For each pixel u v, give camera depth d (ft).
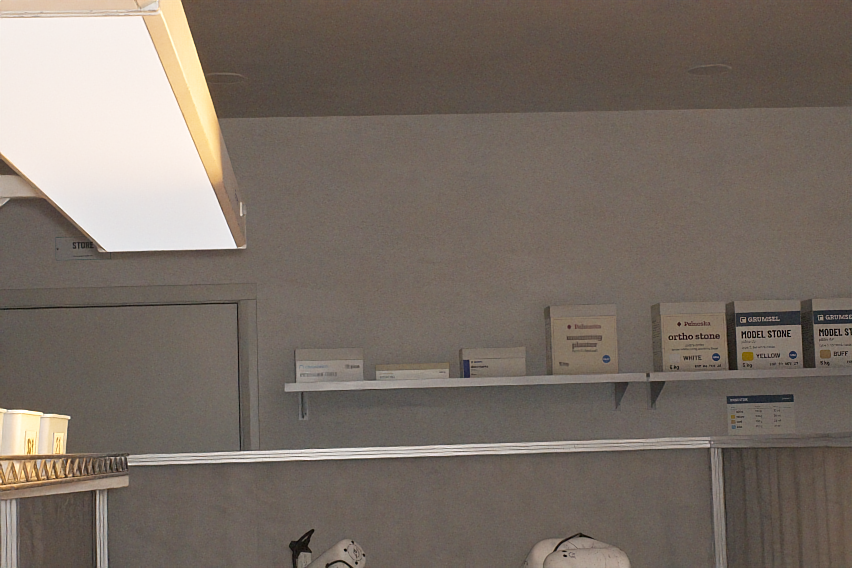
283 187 17.124
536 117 17.351
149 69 4.430
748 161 17.440
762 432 17.169
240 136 17.148
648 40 14.375
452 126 17.289
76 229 16.958
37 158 5.692
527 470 14.435
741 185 17.412
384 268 17.107
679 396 17.162
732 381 17.209
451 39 14.121
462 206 17.216
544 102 16.856
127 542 14.193
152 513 14.231
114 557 14.180
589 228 17.273
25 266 16.892
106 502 14.093
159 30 4.071
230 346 16.944
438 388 17.022
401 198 17.186
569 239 17.249
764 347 16.641
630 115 17.412
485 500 14.398
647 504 14.477
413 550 14.323
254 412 16.843
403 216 17.169
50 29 3.985
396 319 17.064
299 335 16.990
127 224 7.384
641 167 17.367
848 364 16.674
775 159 17.460
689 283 17.280
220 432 16.856
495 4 13.042
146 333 16.907
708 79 16.016
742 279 17.317
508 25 13.709
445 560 14.339
